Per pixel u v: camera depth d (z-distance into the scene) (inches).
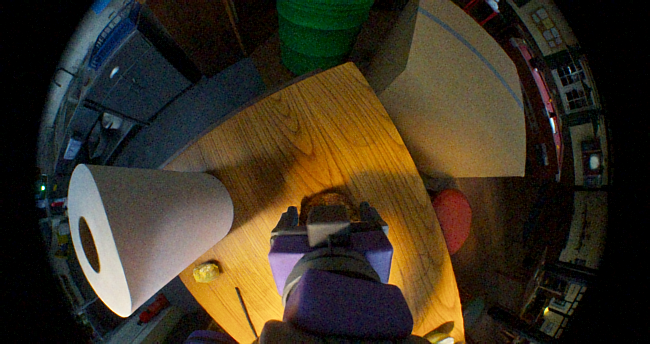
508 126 22.68
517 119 23.65
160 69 30.49
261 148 11.25
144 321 26.22
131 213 2.88
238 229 10.94
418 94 22.97
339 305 2.62
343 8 25.48
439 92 20.17
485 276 65.19
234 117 11.02
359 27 34.80
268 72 52.41
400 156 12.48
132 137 44.23
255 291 10.93
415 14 21.38
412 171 12.60
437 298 12.98
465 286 62.61
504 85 23.31
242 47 45.62
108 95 20.00
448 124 25.98
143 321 24.77
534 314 79.41
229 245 10.81
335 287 3.04
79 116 12.59
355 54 56.48
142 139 45.25
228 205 10.19
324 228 5.14
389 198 12.31
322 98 11.82
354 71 12.18
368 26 57.72
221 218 8.92
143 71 25.89
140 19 14.16
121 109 28.18
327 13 26.71
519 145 23.34
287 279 4.20
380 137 12.30
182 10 19.56
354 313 2.52
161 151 46.82
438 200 27.19
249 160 11.13
